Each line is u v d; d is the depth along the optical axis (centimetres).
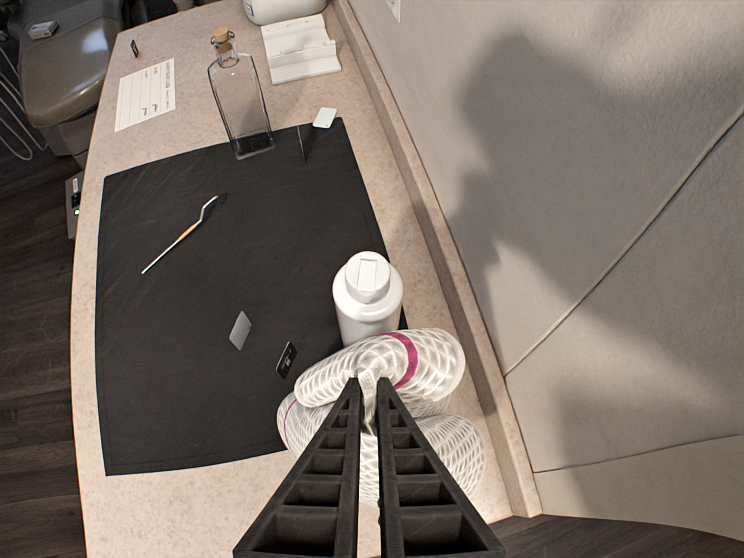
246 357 45.0
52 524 108.6
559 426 28.8
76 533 107.7
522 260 30.2
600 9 14.9
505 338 36.7
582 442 25.6
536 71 21.7
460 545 7.2
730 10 10.0
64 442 120.5
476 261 39.8
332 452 9.8
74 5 142.7
